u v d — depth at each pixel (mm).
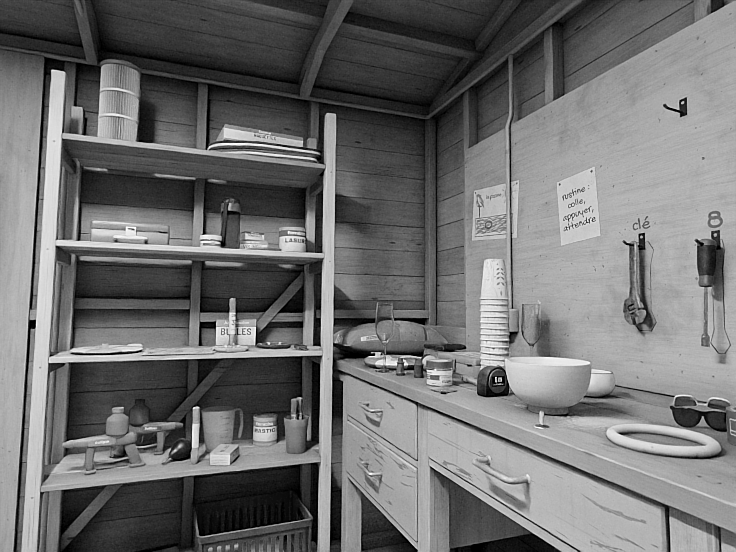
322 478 1739
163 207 1972
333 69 2117
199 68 2014
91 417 1832
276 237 2125
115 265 1897
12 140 1749
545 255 1546
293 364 2113
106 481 1505
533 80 1731
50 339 1489
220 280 2031
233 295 2045
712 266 1019
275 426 1910
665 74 1178
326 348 1777
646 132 1220
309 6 1781
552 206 1525
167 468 1611
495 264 1307
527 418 887
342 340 1940
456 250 2181
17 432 1695
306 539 1733
